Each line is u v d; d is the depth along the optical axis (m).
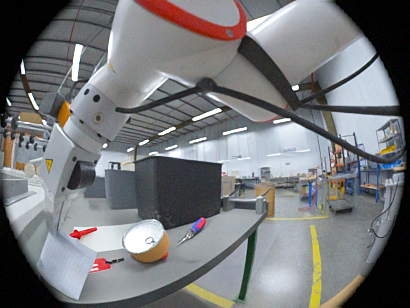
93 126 0.096
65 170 0.079
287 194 5.727
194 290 0.747
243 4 2.157
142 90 0.121
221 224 0.541
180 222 0.521
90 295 0.054
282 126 10.065
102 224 0.394
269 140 10.828
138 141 21.005
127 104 0.121
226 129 14.035
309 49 0.053
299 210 2.793
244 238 0.415
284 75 0.078
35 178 0.381
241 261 1.215
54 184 0.070
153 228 0.291
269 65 0.070
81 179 0.096
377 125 0.926
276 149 10.324
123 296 0.093
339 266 0.372
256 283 0.750
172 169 0.523
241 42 0.059
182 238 0.397
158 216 0.455
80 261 0.087
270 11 2.219
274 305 0.382
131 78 0.084
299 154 8.883
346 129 3.372
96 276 0.112
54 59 1.950
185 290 0.741
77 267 0.074
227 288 0.755
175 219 0.505
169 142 20.773
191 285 0.823
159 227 0.290
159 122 14.115
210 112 8.717
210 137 15.376
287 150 9.638
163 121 13.757
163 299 0.577
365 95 1.156
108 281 0.115
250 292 0.639
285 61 0.071
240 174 12.405
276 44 0.065
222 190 5.451
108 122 0.109
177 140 19.432
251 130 12.104
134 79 0.086
